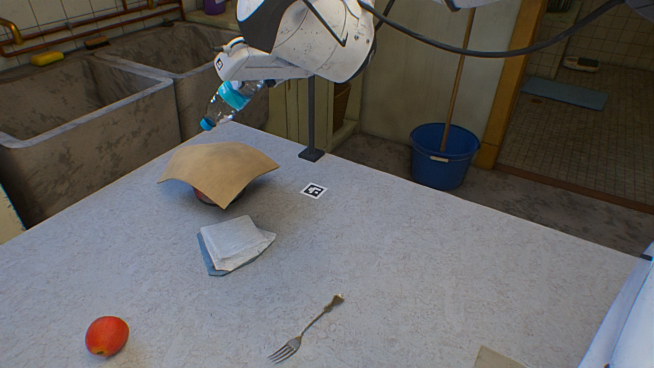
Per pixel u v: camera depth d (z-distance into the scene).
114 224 1.000
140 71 1.432
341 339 0.760
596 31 3.949
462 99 2.404
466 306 0.823
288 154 1.265
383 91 2.637
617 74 3.826
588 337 0.771
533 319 0.801
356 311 0.809
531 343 0.759
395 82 2.563
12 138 1.059
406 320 0.795
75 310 0.802
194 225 1.002
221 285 0.856
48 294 0.831
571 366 0.724
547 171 2.526
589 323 0.795
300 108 2.045
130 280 0.863
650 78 3.759
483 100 2.345
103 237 0.964
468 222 1.025
